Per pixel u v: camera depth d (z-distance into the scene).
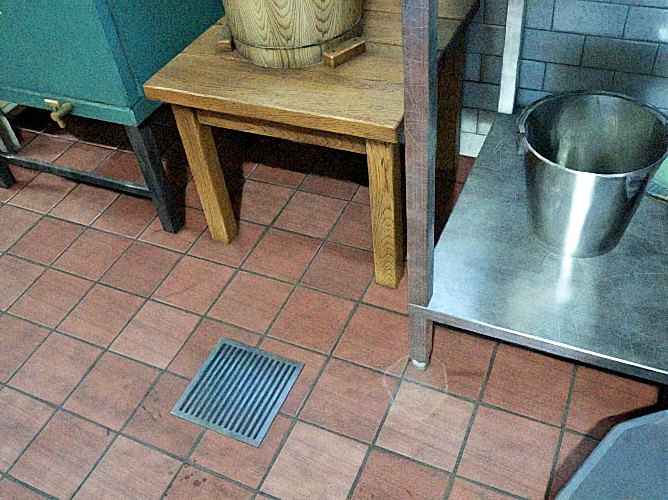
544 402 1.209
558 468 1.115
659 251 1.183
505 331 1.093
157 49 1.392
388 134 1.109
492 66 1.552
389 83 1.195
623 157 1.204
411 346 1.240
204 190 1.489
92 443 1.237
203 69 1.303
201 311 1.453
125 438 1.239
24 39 1.344
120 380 1.338
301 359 1.333
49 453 1.230
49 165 1.706
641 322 1.074
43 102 1.466
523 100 1.579
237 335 1.395
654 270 1.151
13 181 1.871
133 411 1.283
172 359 1.367
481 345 1.315
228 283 1.511
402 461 1.152
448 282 1.178
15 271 1.608
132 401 1.298
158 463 1.194
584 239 1.145
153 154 1.493
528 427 1.175
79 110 1.431
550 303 1.121
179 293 1.500
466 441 1.170
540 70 1.508
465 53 1.559
